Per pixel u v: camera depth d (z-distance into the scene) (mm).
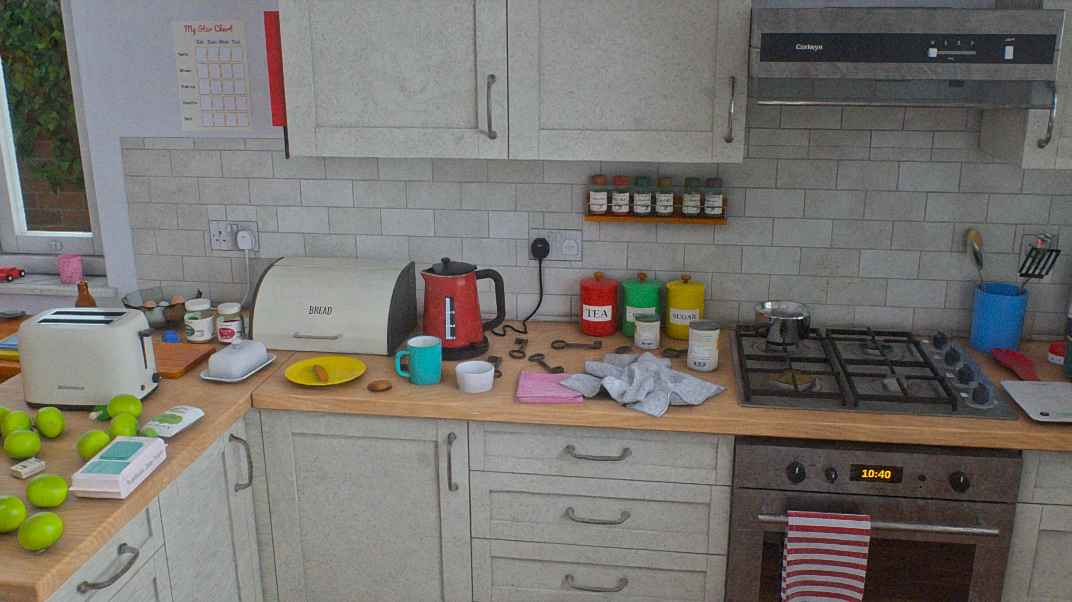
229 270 2817
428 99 2267
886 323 2586
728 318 2645
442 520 2296
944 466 2051
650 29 2150
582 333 2618
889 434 2034
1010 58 1917
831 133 2464
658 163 2551
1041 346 2496
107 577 1757
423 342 2311
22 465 1835
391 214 2696
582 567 2288
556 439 2201
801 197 2522
